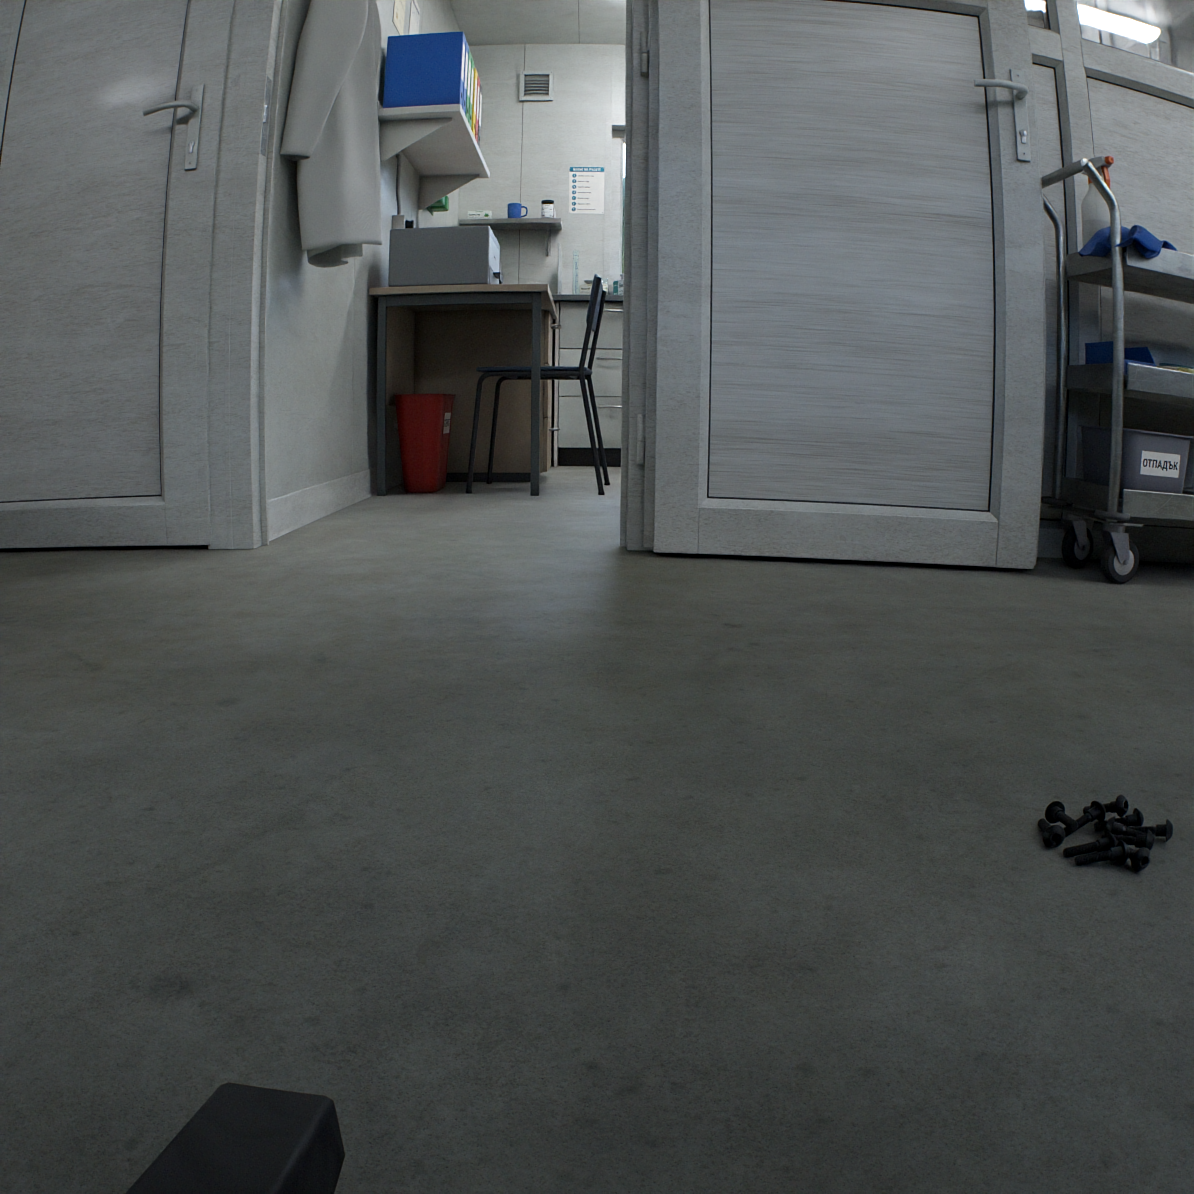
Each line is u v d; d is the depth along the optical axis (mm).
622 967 511
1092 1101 360
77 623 1304
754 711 975
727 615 1429
